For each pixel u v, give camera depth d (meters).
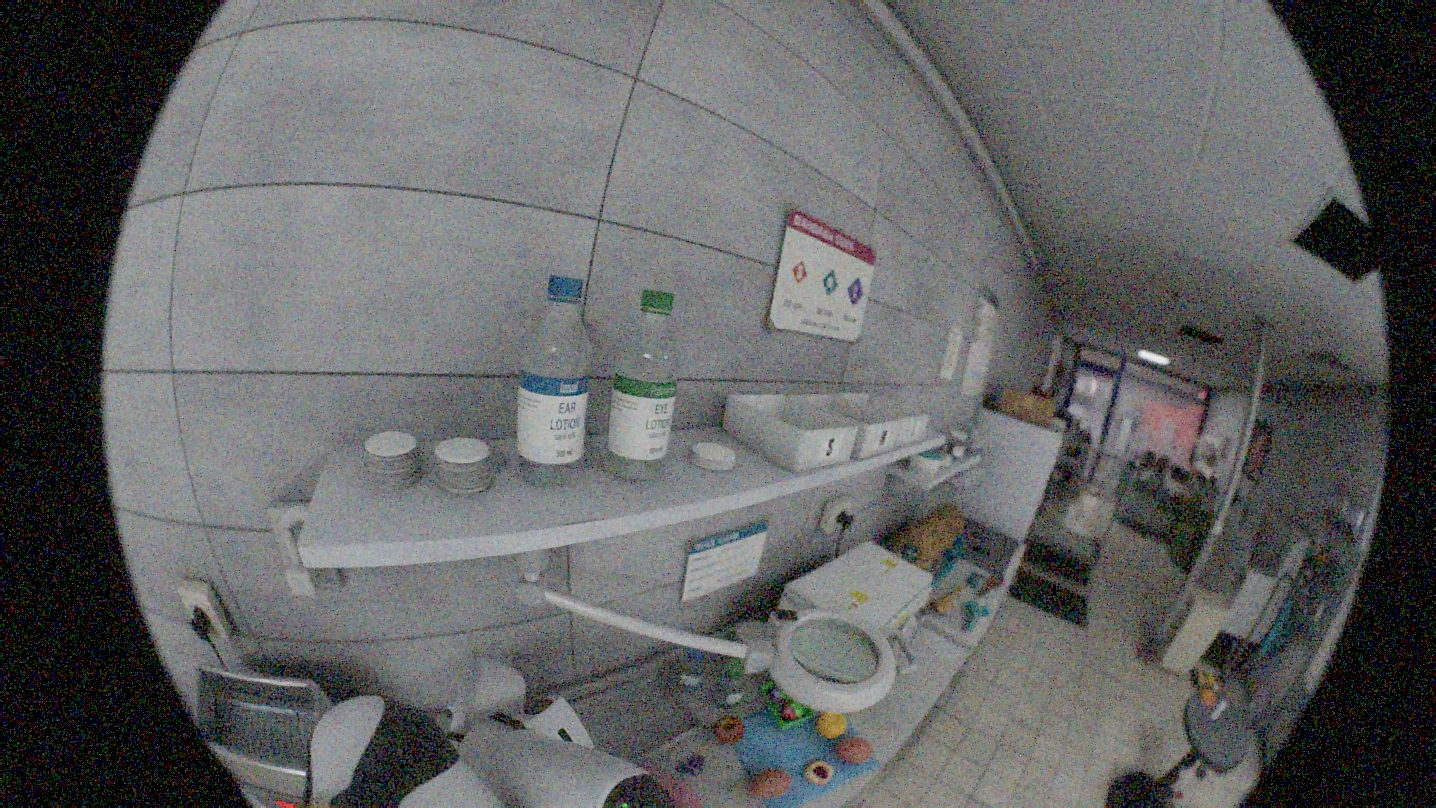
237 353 0.171
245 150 0.110
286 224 0.191
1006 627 2.086
